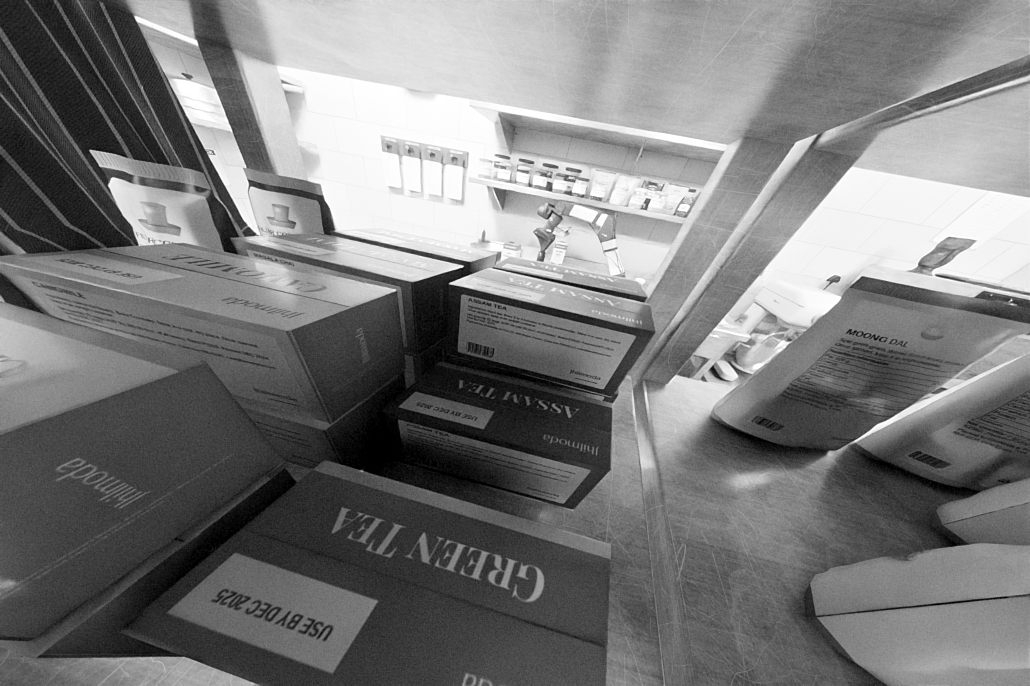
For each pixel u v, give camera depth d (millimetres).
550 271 269
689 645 148
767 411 284
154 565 92
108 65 231
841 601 157
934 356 227
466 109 1446
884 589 144
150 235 204
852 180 1336
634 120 222
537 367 217
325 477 127
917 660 129
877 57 102
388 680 80
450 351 229
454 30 140
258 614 86
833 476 279
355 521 113
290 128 295
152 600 96
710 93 154
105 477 75
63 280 115
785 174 226
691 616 159
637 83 159
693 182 1458
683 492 232
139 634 79
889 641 137
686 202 1357
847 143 186
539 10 113
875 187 1336
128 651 95
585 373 209
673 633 160
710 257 269
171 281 125
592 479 169
